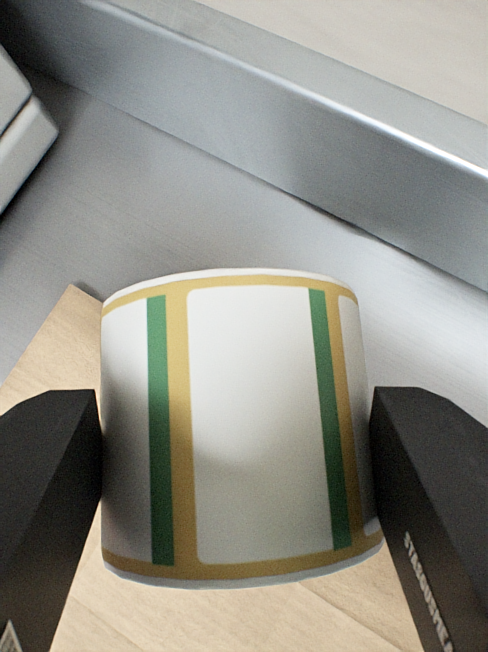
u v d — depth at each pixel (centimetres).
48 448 8.3
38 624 7.0
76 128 19.5
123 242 18.1
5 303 18.0
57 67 18.8
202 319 9.3
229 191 18.2
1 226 18.8
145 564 8.7
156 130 19.1
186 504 8.6
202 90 14.5
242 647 14.2
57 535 7.8
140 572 8.8
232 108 14.5
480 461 8.0
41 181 19.1
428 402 9.6
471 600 5.9
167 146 18.9
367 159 13.1
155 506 8.9
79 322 17.1
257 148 15.9
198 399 9.0
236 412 8.9
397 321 16.5
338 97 11.9
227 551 8.3
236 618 14.4
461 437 8.6
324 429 9.3
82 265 18.1
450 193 12.4
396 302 16.6
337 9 11.7
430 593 7.1
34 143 17.5
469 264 15.2
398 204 14.3
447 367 16.0
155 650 14.5
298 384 9.3
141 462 9.2
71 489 8.5
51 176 19.1
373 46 12.2
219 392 8.9
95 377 16.6
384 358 16.2
